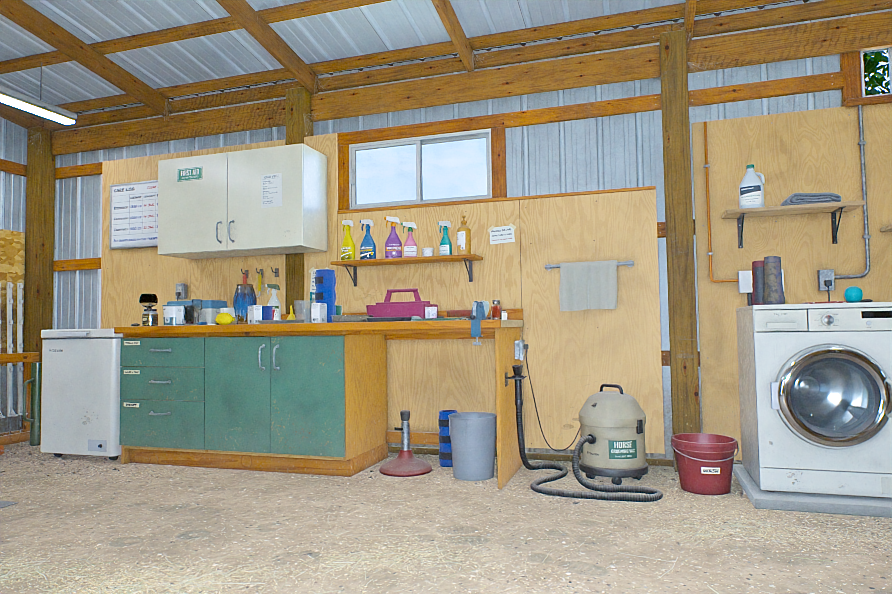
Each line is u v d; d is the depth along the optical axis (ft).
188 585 6.517
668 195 11.343
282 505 9.436
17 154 16.170
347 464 11.161
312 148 13.661
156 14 12.365
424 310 11.741
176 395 12.087
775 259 9.297
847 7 11.002
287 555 7.335
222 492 10.234
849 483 8.784
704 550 7.297
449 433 11.022
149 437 12.239
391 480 10.878
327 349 11.131
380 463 12.262
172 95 15.302
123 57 13.978
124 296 15.070
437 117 13.422
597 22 12.002
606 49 12.343
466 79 12.990
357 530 8.211
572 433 11.680
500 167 12.808
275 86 14.560
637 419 10.287
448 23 11.424
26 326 15.994
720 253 11.401
